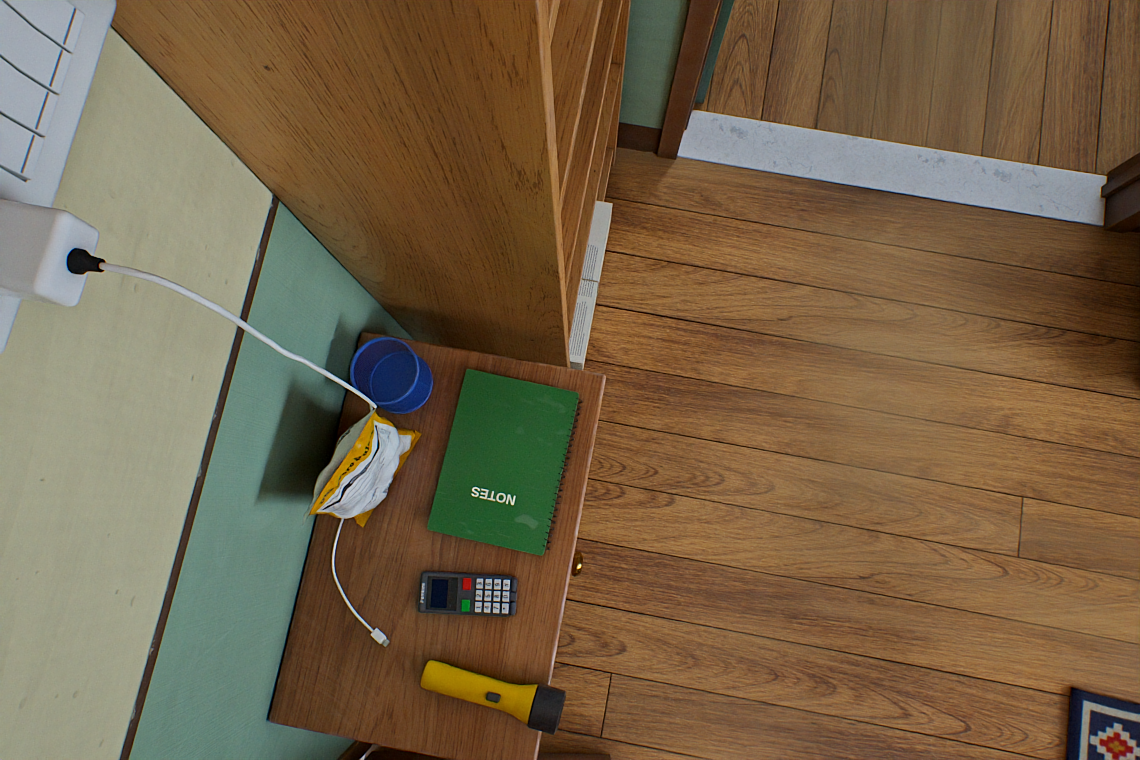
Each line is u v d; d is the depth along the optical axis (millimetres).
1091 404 1677
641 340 1717
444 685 933
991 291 1726
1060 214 1753
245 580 825
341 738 1347
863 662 1586
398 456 955
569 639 1603
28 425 470
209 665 775
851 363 1701
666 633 1602
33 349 463
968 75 1823
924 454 1662
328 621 981
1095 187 1764
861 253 1746
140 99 518
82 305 498
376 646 974
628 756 1559
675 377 1700
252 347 745
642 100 1581
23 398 462
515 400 1018
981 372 1696
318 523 1003
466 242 763
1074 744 1542
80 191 478
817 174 1779
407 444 991
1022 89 1814
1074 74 1819
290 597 970
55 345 480
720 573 1623
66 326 487
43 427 483
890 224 1758
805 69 1832
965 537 1629
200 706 772
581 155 1028
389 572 991
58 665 541
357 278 988
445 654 972
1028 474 1651
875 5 1860
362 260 899
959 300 1723
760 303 1728
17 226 343
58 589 525
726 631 1601
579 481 1009
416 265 878
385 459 910
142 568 623
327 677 968
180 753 748
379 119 533
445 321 1148
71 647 551
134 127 517
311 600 986
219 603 772
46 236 342
